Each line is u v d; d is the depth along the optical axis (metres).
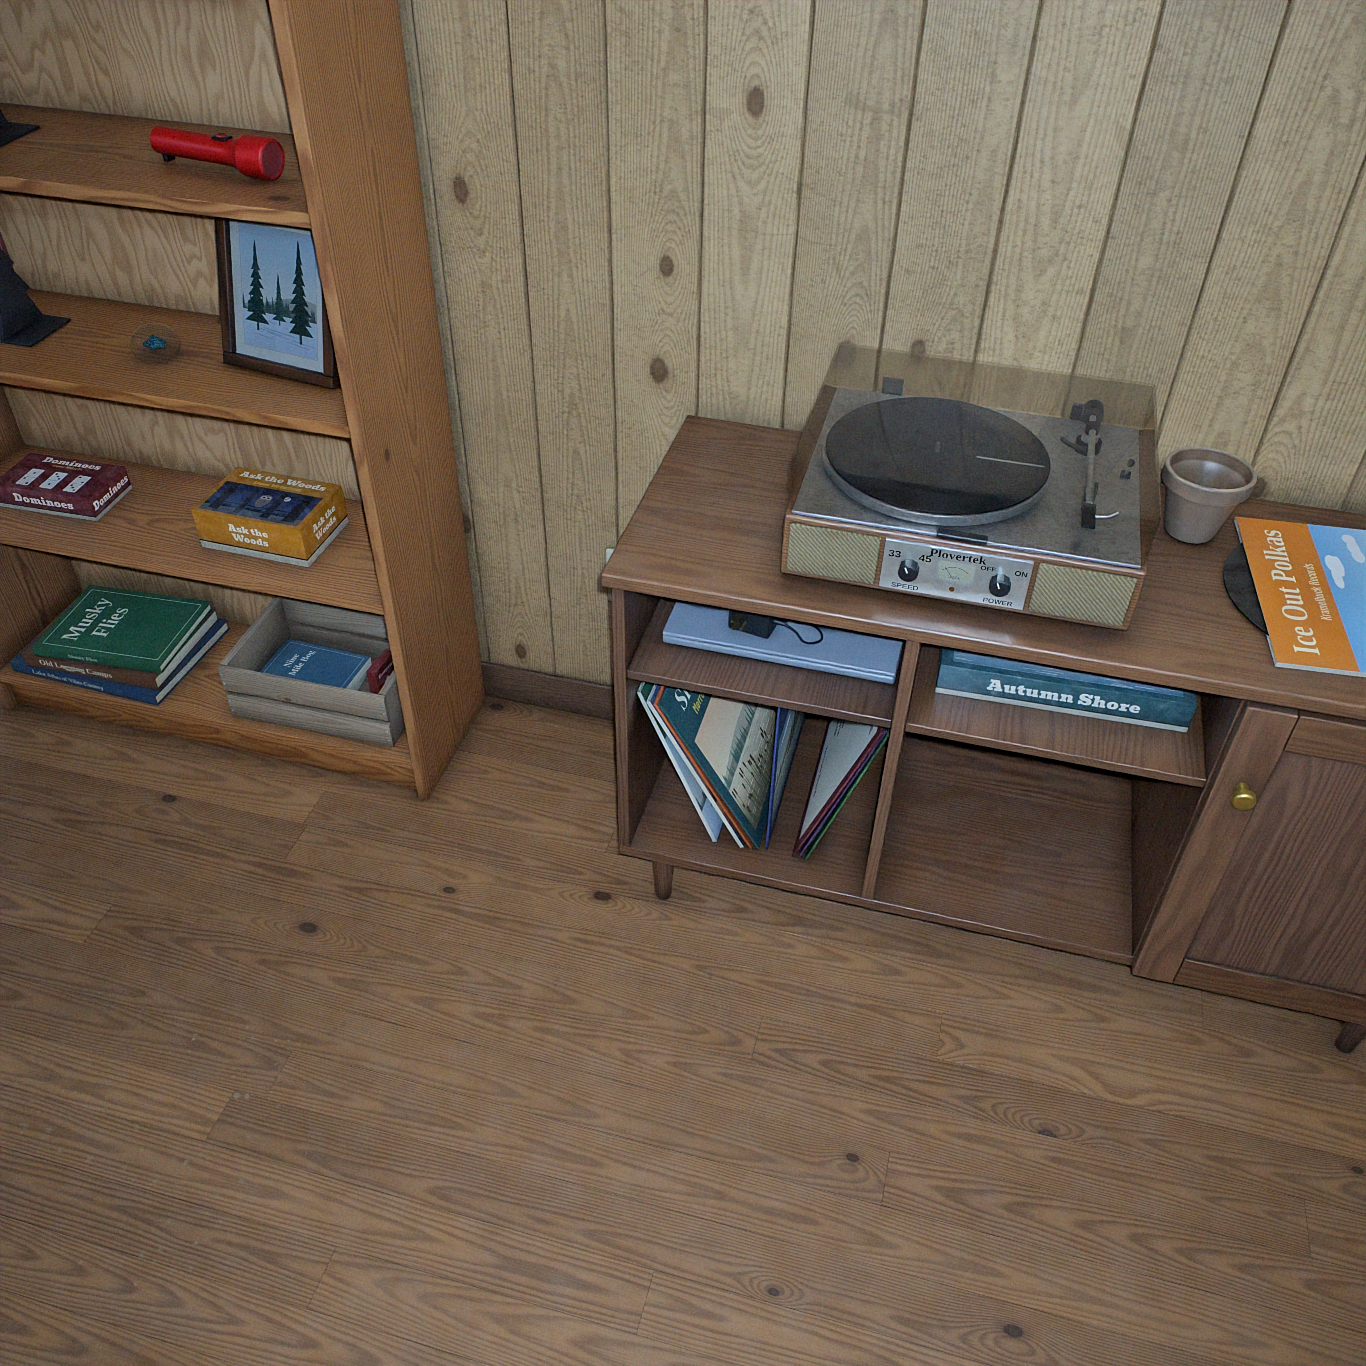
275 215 1.546
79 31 1.743
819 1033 1.878
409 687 2.053
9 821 2.179
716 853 1.935
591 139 1.680
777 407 1.869
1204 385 1.675
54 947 1.979
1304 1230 1.659
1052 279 1.637
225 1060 1.831
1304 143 1.458
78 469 2.150
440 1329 1.551
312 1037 1.862
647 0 1.548
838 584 1.568
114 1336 1.540
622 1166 1.715
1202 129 1.477
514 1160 1.719
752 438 1.838
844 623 1.526
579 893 2.074
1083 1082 1.821
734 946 1.997
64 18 1.736
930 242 1.649
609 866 2.119
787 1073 1.826
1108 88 1.475
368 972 1.951
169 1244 1.626
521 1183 1.695
